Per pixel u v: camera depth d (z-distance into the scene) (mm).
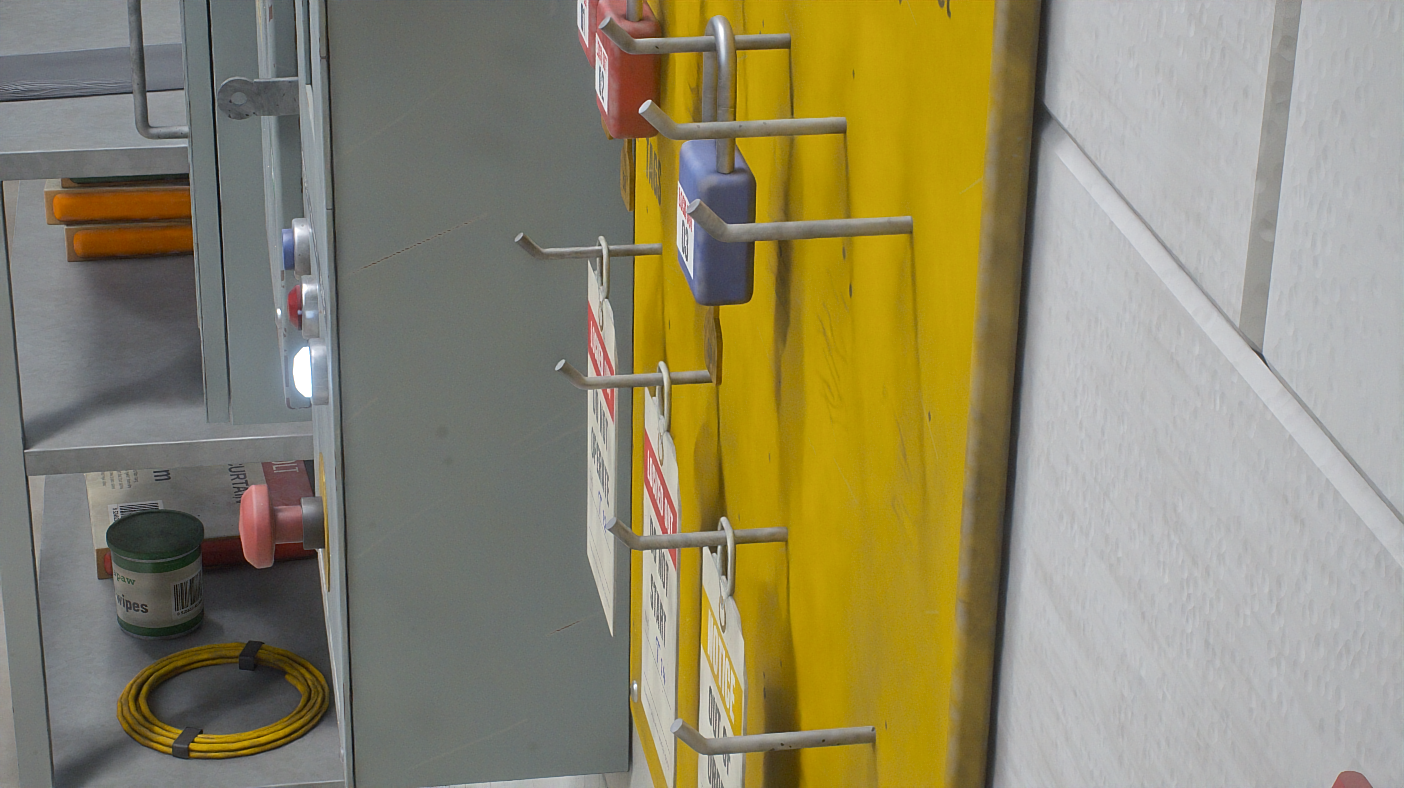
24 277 3334
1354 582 502
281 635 3435
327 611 1526
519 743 1408
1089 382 647
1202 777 586
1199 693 585
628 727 1416
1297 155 518
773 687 973
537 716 1404
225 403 2189
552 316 1316
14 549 2964
